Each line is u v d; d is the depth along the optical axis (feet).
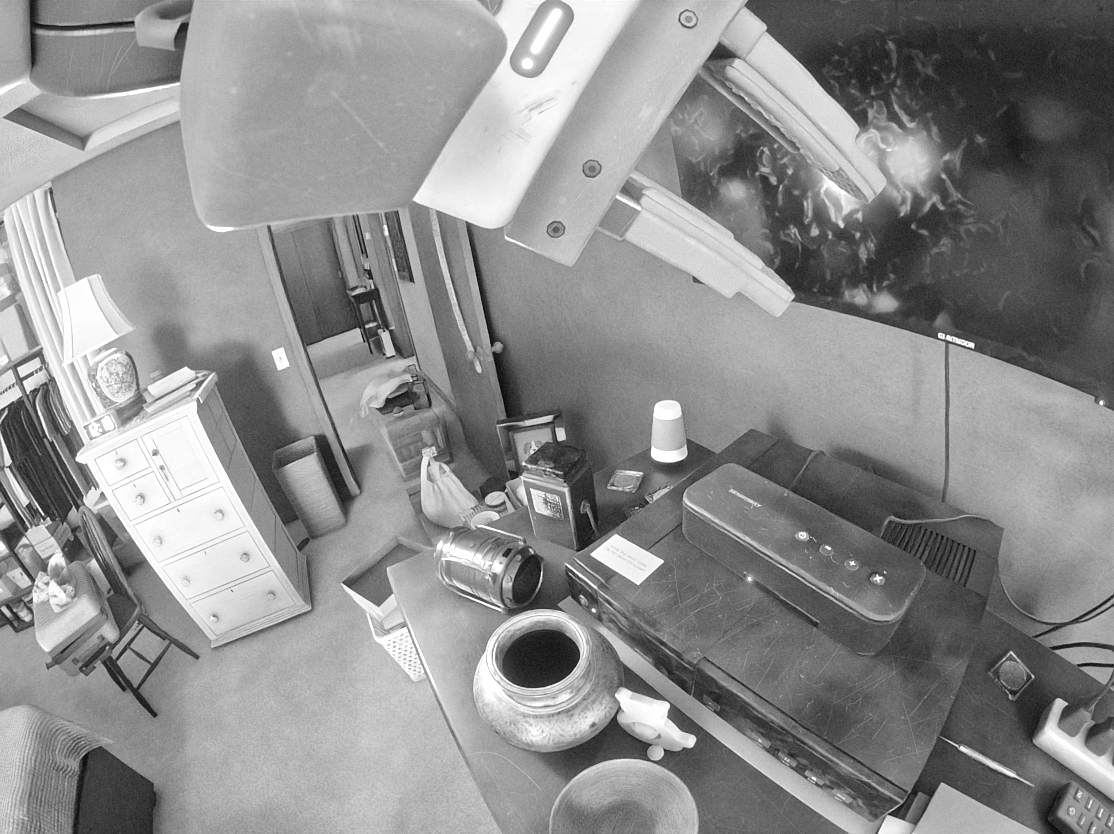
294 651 5.493
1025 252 0.966
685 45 0.244
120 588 4.715
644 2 0.220
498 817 1.070
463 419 9.238
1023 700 0.854
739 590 1.427
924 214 1.279
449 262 6.406
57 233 4.281
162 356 6.122
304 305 22.243
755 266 0.426
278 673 5.139
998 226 1.023
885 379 1.993
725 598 1.411
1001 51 0.661
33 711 2.106
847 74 1.228
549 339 5.420
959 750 0.835
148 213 5.147
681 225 0.387
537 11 0.220
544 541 2.196
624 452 4.826
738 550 1.422
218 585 5.321
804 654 1.147
